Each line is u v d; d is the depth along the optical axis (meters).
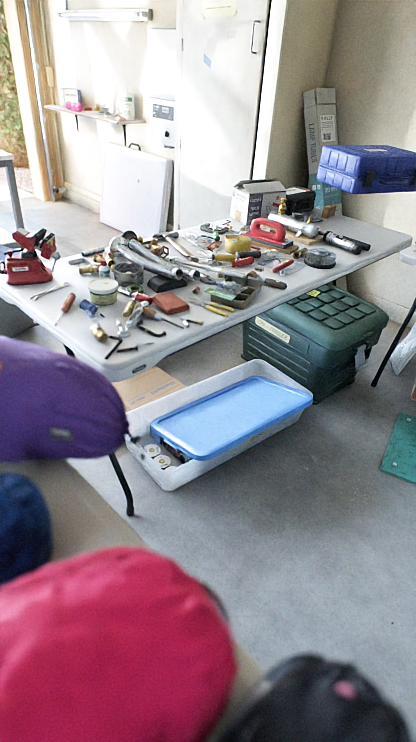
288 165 2.923
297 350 2.153
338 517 1.721
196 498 1.757
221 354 2.616
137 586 0.483
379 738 0.444
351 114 2.777
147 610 0.463
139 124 3.794
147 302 1.408
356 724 0.455
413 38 2.401
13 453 0.842
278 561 1.556
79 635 0.427
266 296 1.578
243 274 1.575
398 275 2.942
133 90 3.695
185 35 2.847
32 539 0.662
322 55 2.684
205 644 0.457
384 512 1.753
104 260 1.544
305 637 1.355
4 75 5.372
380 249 2.053
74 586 0.473
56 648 0.412
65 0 3.858
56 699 0.385
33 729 0.368
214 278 1.681
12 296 1.500
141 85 3.608
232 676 0.484
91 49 3.879
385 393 2.393
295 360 2.239
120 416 0.883
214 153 3.033
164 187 3.708
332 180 2.168
